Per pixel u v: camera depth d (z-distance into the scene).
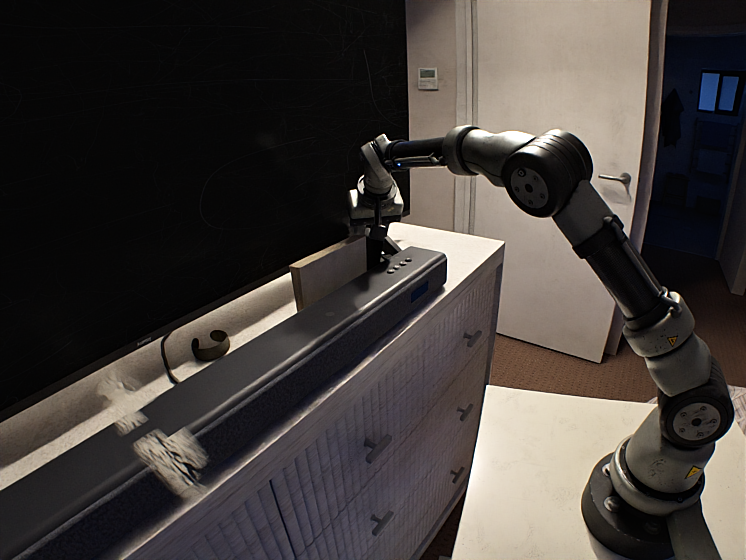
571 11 1.500
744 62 3.955
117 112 0.429
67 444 0.429
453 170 0.483
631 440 0.456
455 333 0.905
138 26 0.415
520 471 0.577
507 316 2.298
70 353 0.441
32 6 0.319
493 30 1.750
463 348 0.980
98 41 0.382
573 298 2.014
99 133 0.418
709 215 4.699
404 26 0.860
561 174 0.360
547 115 1.767
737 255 2.646
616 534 0.417
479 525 0.498
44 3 0.326
